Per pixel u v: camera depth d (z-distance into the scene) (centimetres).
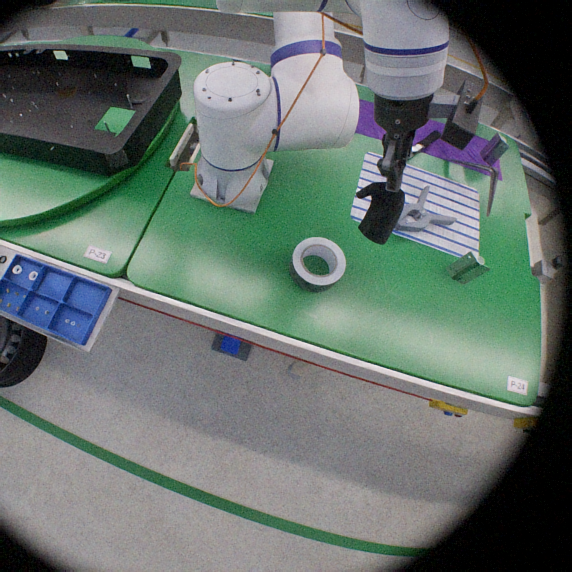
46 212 76.9
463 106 30.6
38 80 99.9
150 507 119.0
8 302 72.1
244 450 127.6
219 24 129.1
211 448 128.2
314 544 111.8
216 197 77.5
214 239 76.9
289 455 126.3
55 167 82.5
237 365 141.7
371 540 111.0
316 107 57.3
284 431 130.2
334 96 56.9
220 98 54.3
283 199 81.2
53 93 96.0
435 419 129.3
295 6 33.9
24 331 135.2
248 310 69.5
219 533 114.8
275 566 108.8
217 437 129.9
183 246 76.3
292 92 56.8
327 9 34.6
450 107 31.8
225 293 71.2
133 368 142.1
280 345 72.1
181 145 90.3
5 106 95.1
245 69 57.7
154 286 72.3
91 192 78.9
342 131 60.5
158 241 77.0
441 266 72.7
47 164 83.1
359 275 72.2
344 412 132.5
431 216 74.4
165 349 145.3
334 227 77.5
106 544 112.6
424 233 76.2
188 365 142.2
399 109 34.0
